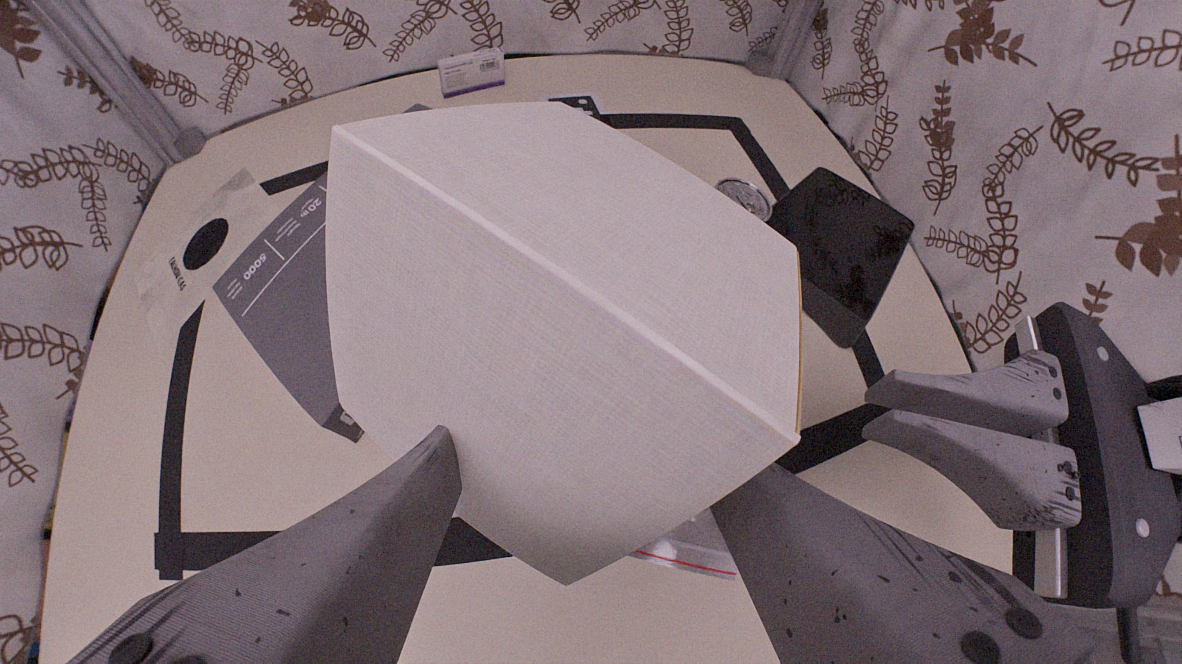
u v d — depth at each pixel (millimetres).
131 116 293
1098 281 213
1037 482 67
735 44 599
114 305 285
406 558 57
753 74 618
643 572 272
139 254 320
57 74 184
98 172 263
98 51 208
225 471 248
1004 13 220
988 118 296
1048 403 76
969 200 356
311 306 264
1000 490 77
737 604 264
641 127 484
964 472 86
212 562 210
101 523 189
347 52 431
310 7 339
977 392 85
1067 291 249
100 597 160
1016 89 248
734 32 573
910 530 298
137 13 222
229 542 222
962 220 373
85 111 232
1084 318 79
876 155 502
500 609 247
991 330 363
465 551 263
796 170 495
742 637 252
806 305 378
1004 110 272
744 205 316
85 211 248
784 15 518
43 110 179
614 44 572
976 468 81
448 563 257
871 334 391
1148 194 153
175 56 295
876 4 380
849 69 492
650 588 267
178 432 249
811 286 359
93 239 264
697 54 607
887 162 483
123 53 246
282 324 254
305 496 257
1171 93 115
